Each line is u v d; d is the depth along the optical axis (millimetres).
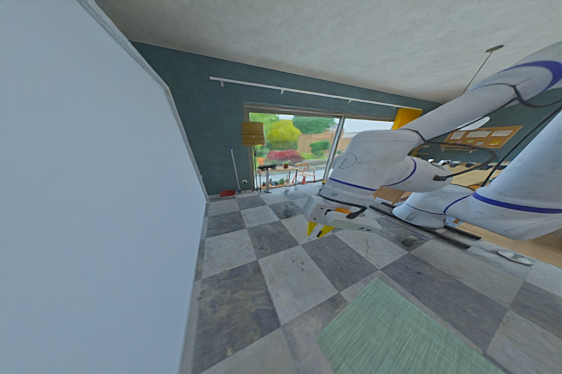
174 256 339
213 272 444
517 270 442
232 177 2275
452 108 330
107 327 152
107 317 155
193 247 489
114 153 224
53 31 171
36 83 141
